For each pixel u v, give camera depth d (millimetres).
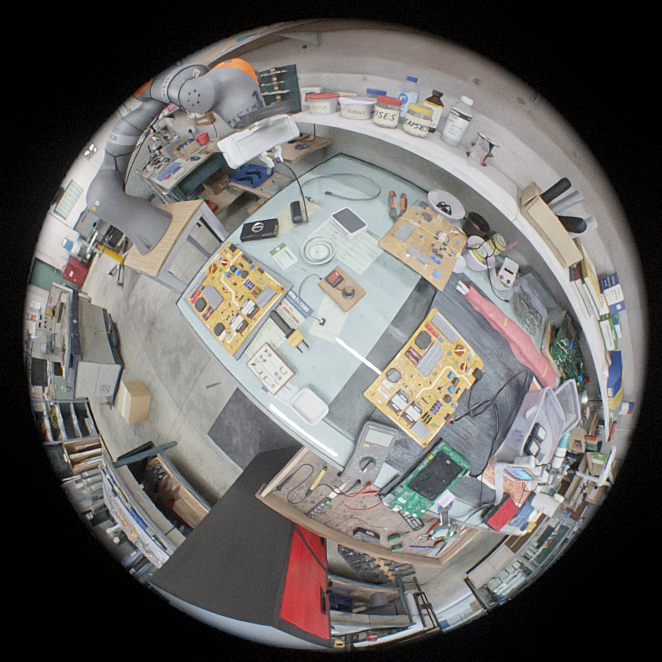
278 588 129
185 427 1141
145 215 370
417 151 272
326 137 537
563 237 165
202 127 614
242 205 1493
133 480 459
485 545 792
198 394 1192
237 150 225
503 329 424
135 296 1362
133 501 331
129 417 891
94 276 1528
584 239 154
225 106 132
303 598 139
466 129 206
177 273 1379
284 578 169
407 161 475
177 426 1139
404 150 436
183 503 693
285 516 397
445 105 189
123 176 184
